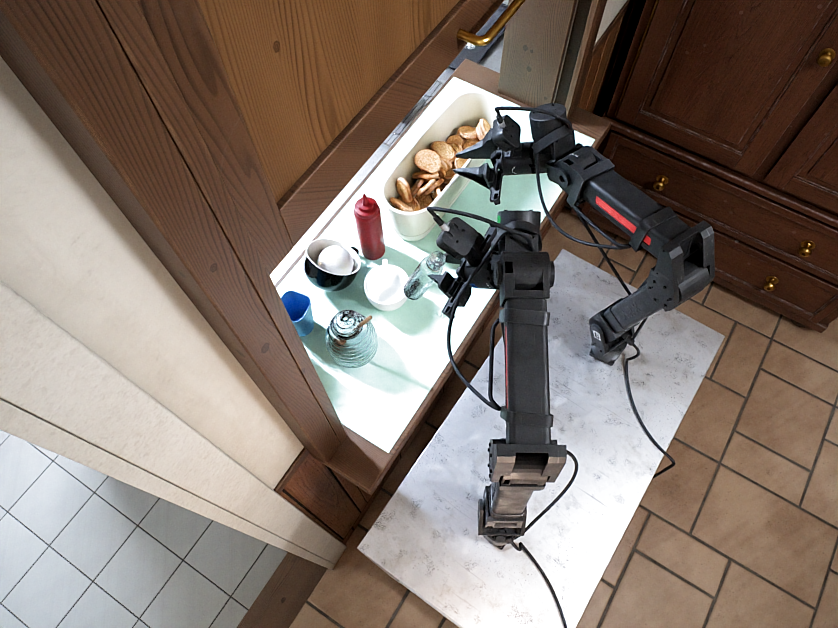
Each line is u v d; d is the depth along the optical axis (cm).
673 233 89.3
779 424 217.3
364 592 194.1
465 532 112.6
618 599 192.7
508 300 78.2
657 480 209.0
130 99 37.7
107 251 48.9
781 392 222.6
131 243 50.8
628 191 95.3
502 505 92.6
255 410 88.7
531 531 112.6
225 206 51.1
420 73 74.4
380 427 120.6
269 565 197.8
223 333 65.9
